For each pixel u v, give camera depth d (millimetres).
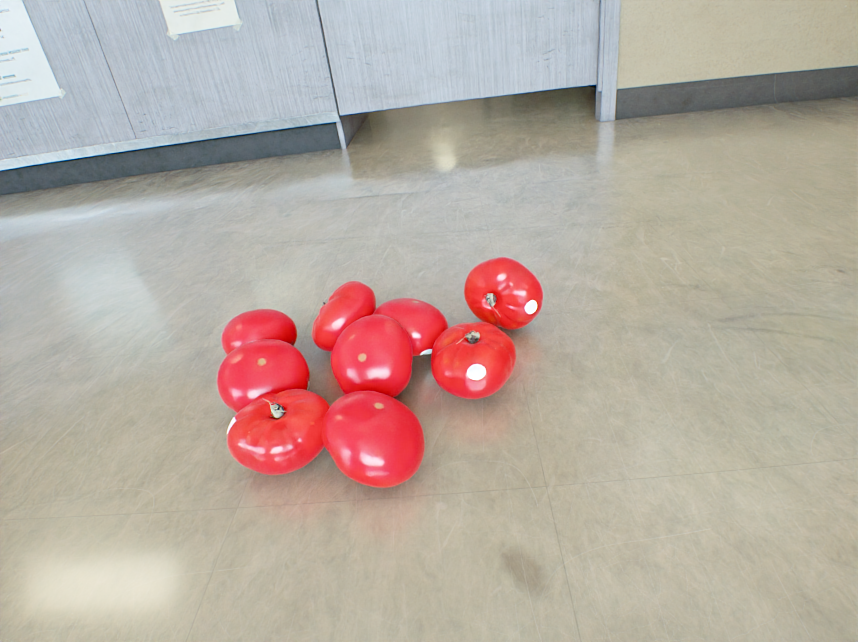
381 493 496
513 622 377
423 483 501
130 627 405
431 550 437
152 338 814
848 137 1293
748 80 1662
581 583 396
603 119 1731
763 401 537
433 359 597
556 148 1504
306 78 1702
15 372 774
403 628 383
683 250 855
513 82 1693
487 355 562
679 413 538
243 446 500
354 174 1520
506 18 1594
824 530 405
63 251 1250
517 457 515
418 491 493
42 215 1587
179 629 400
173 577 441
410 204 1223
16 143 1813
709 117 1628
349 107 1739
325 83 1710
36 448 613
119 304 940
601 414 552
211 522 489
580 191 1162
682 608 369
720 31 1592
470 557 427
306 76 1698
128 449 593
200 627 400
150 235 1267
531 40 1626
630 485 469
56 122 1775
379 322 596
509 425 554
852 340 603
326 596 412
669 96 1694
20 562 471
